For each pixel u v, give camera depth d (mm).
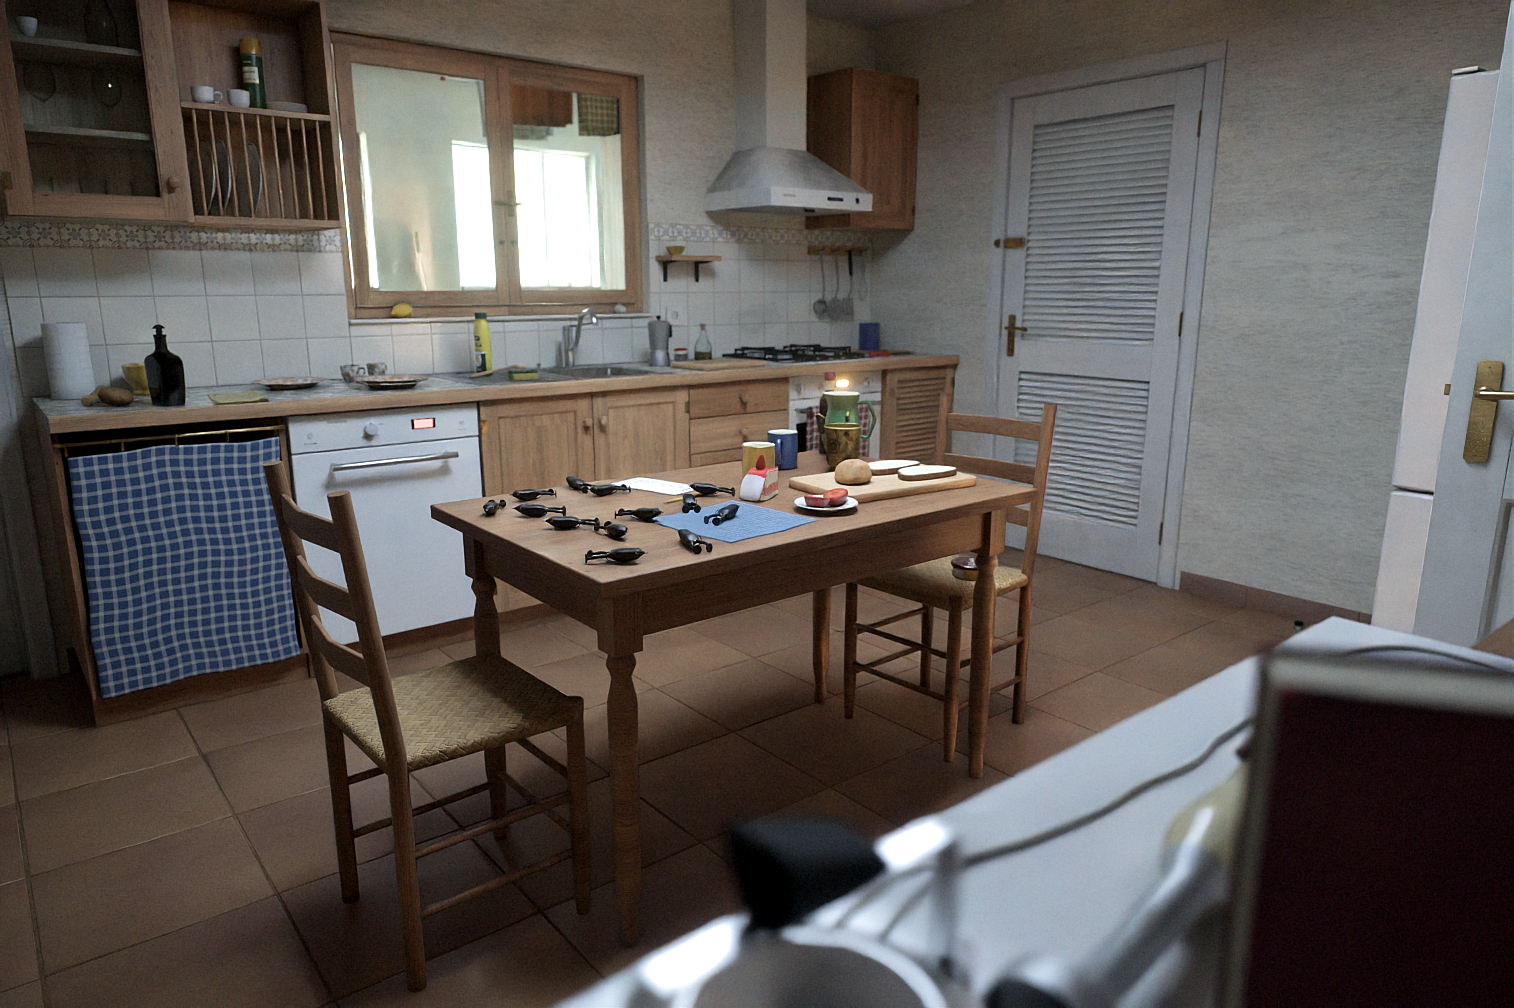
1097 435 4257
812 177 4286
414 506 3216
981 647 2423
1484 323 1814
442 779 2509
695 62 4277
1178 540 4026
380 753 1692
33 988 1765
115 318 3104
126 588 2738
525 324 3980
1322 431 3541
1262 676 326
